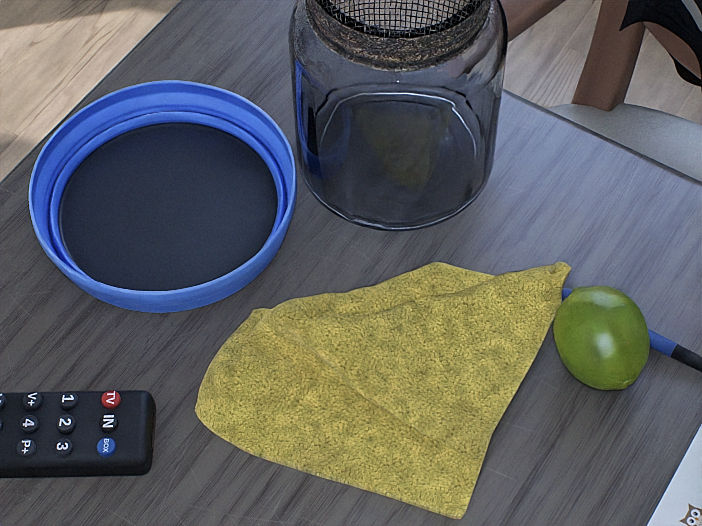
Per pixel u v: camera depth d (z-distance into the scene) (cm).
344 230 91.1
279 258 89.9
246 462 81.6
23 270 89.6
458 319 85.0
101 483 80.9
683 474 78.4
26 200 92.8
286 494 80.4
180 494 80.5
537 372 84.9
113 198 92.3
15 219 91.9
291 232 91.1
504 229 91.0
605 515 79.5
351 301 85.5
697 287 88.3
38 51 201.5
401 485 80.2
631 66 129.6
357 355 81.7
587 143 95.1
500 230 91.0
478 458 81.1
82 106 97.6
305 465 81.0
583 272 89.0
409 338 84.1
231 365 81.7
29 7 206.6
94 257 89.7
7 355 86.0
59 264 85.9
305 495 80.4
